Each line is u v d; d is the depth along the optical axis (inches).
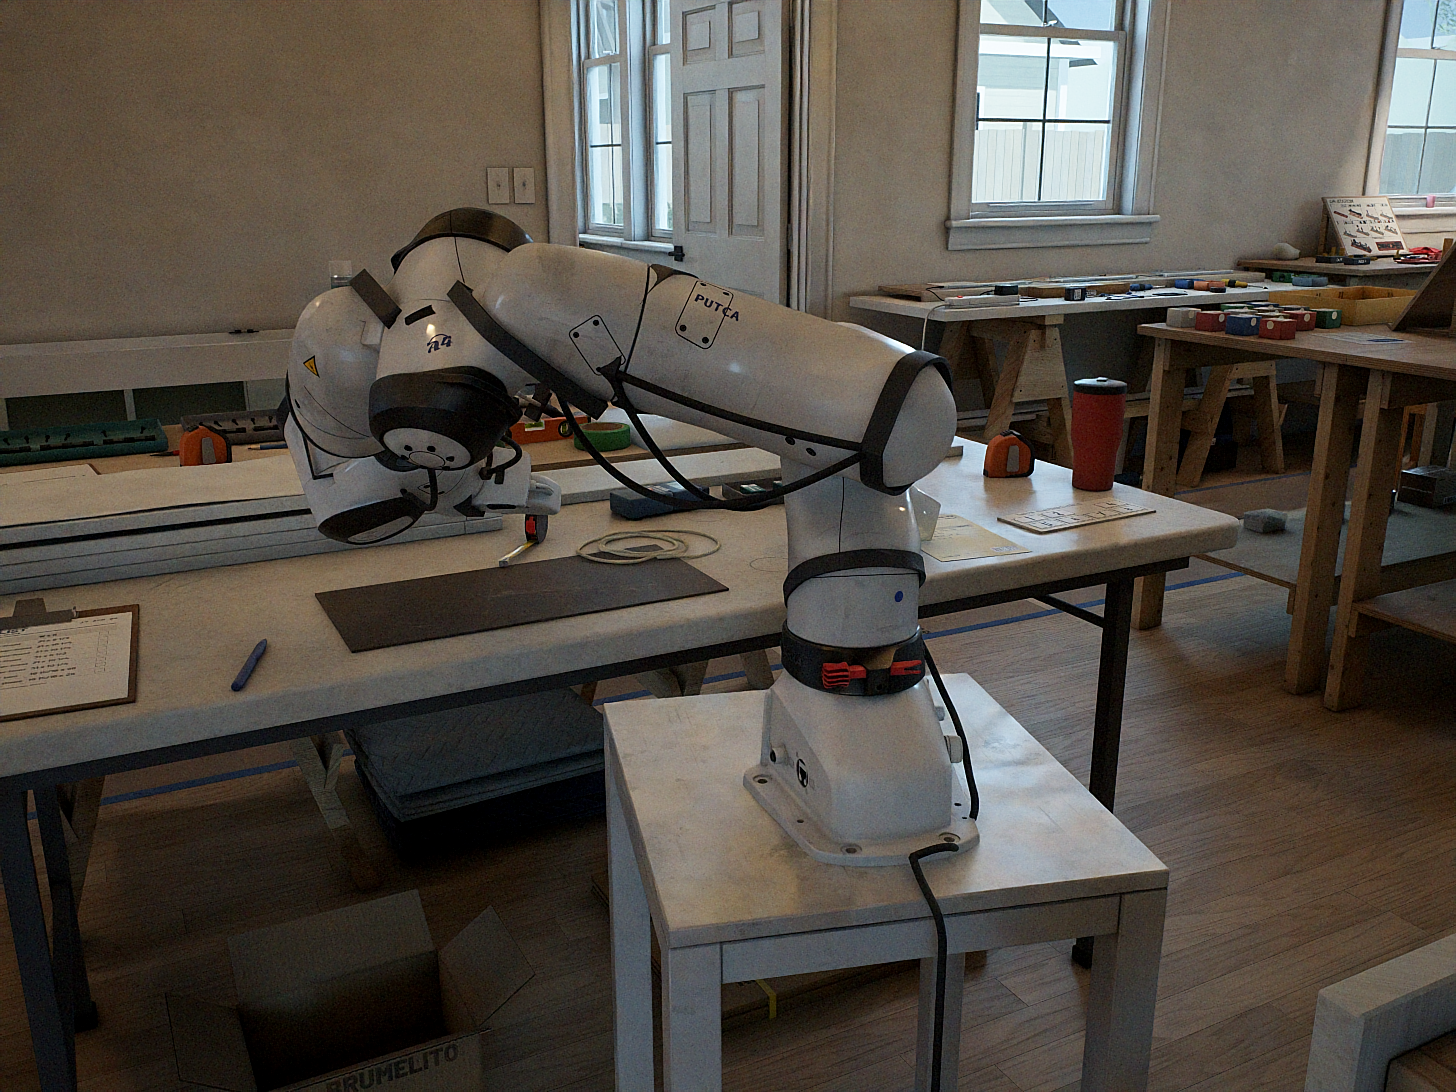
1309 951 84.33
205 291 153.53
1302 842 97.97
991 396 205.08
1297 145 230.33
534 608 59.96
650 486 77.98
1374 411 113.53
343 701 52.34
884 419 35.31
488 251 39.54
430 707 55.82
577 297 36.25
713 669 132.39
